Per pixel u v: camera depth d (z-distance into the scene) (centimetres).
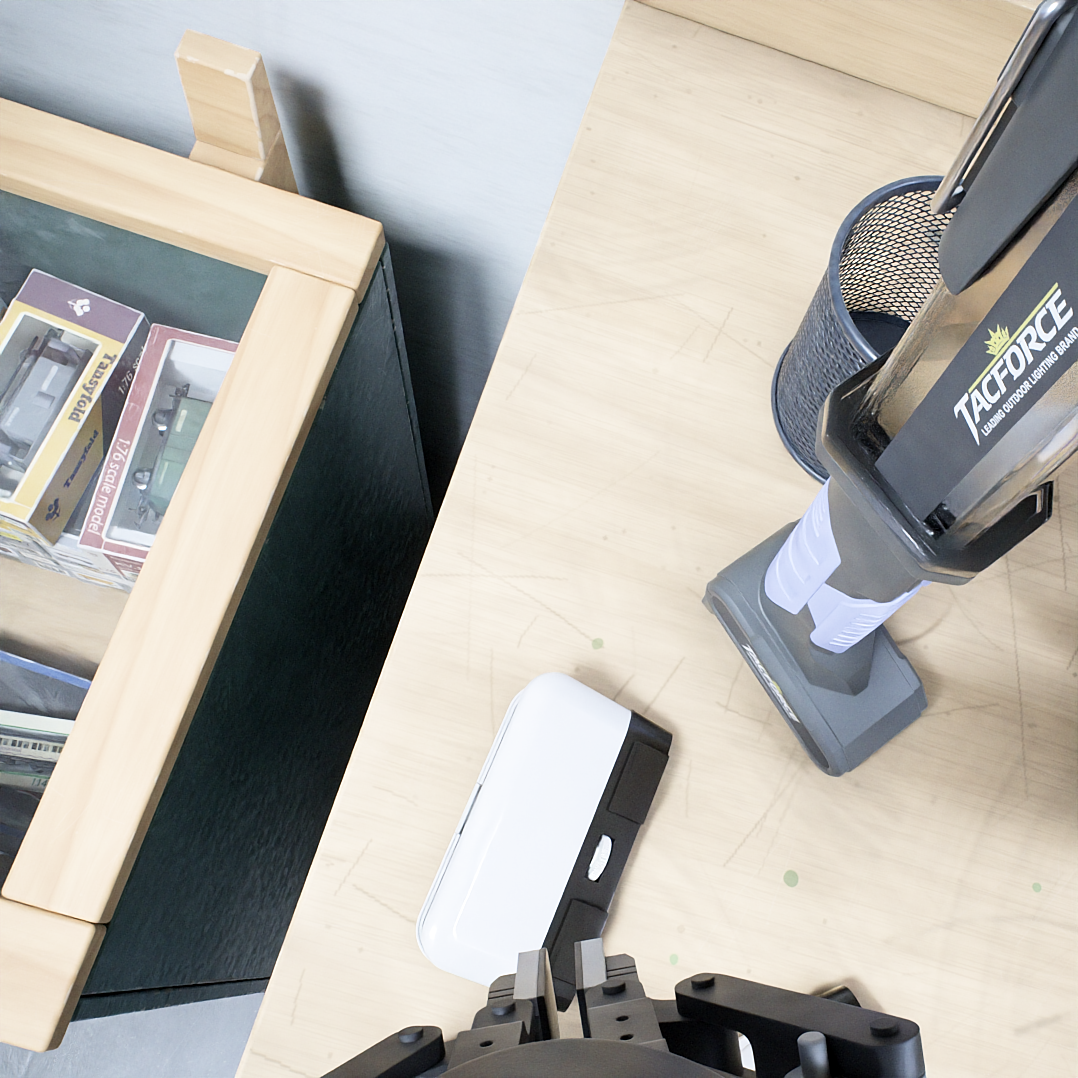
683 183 53.4
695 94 54.7
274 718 73.1
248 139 65.1
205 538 58.2
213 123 64.6
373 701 45.7
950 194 22.6
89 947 53.2
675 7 55.0
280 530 62.4
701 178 53.6
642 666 47.6
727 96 55.0
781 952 45.5
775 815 46.8
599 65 62.4
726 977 24.3
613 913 45.0
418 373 102.8
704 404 50.9
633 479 49.5
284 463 59.9
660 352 51.2
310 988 42.8
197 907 68.9
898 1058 20.0
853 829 47.2
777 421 50.8
